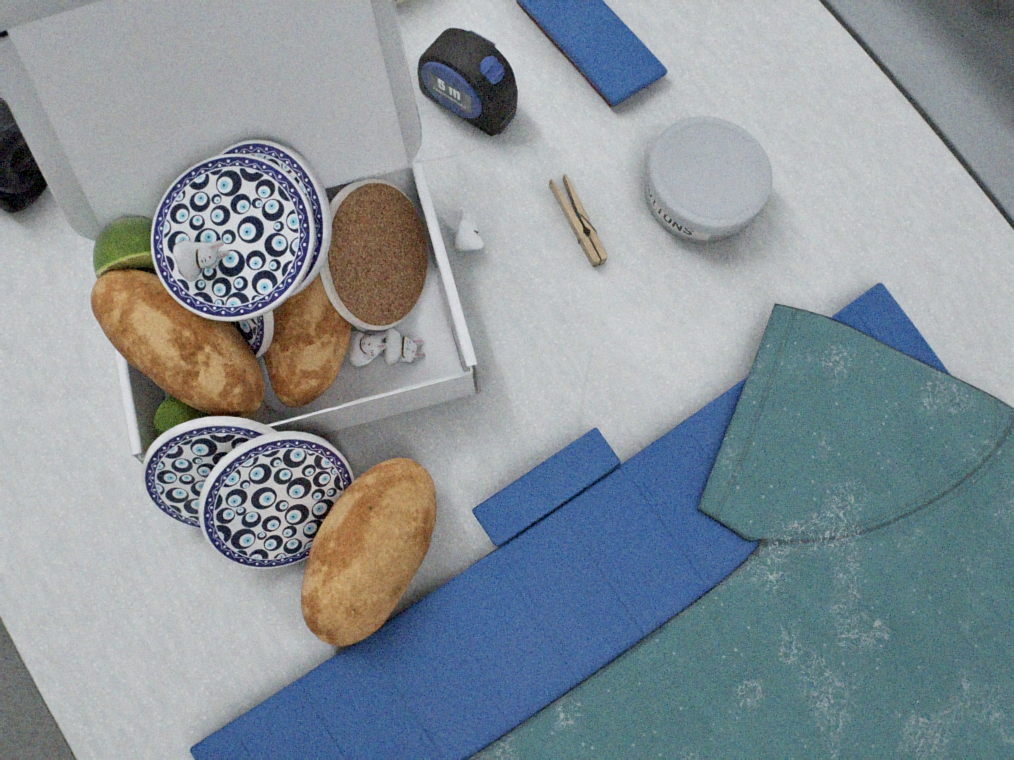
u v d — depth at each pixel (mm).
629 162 589
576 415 548
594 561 514
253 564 502
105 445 540
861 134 598
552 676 498
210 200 455
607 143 592
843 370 536
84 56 425
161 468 473
